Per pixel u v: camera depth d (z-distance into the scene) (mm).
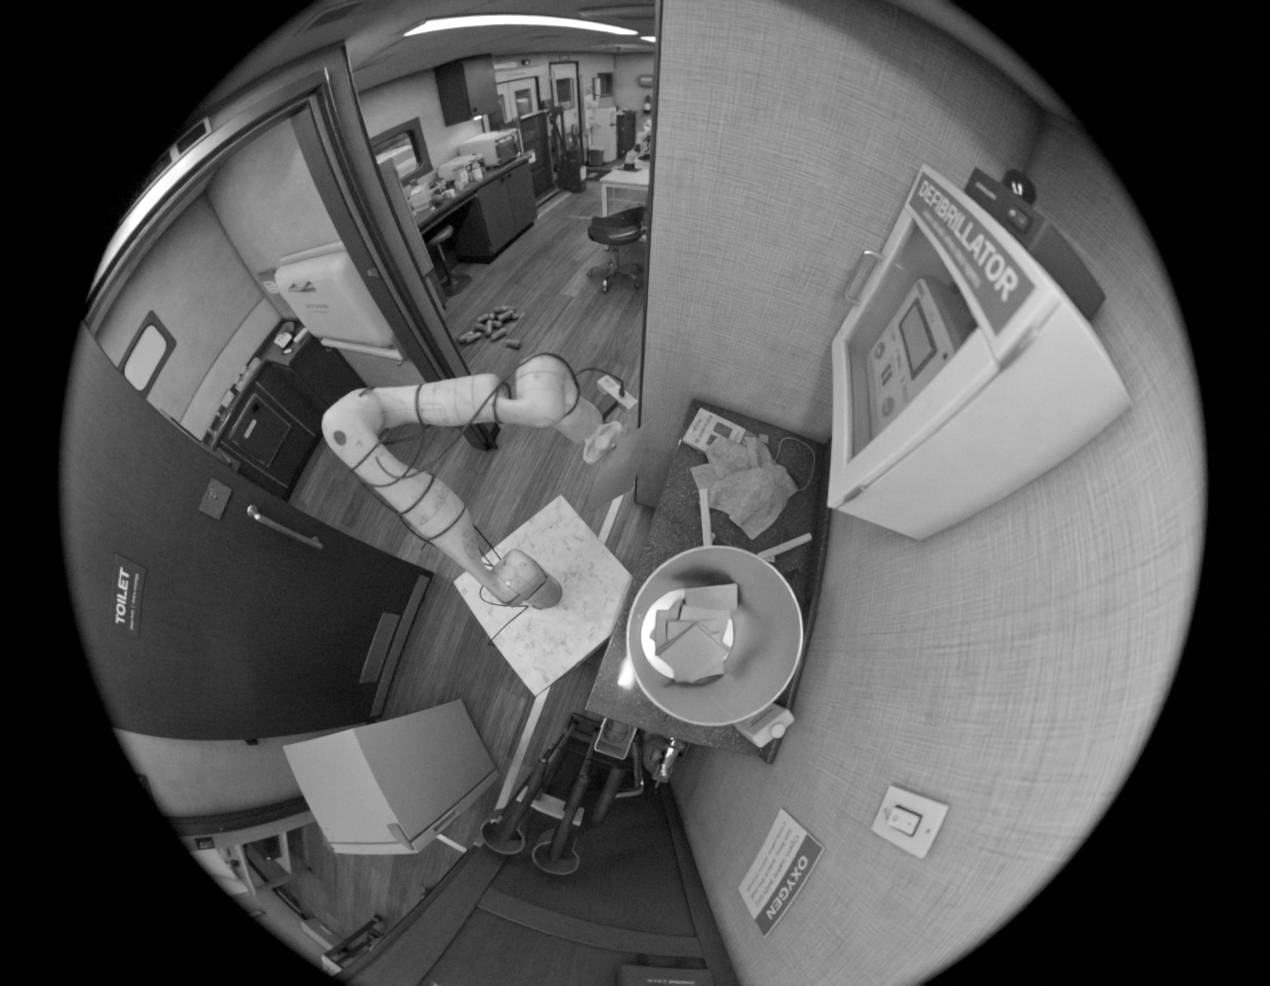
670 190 479
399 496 474
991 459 236
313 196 597
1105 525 99
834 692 497
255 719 529
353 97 318
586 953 191
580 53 2338
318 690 895
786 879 276
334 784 558
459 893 253
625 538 1819
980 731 174
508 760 1326
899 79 139
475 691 1468
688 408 1038
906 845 155
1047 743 80
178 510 334
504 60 1638
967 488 287
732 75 254
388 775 668
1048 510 186
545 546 988
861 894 146
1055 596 149
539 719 1430
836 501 428
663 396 1029
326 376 1615
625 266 2653
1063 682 98
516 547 984
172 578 300
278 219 667
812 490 874
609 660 704
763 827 442
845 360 509
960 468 270
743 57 218
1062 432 152
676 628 659
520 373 462
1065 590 137
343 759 610
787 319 642
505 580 625
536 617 904
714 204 479
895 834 182
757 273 576
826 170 344
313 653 884
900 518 399
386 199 703
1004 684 175
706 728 640
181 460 333
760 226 486
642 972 143
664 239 578
